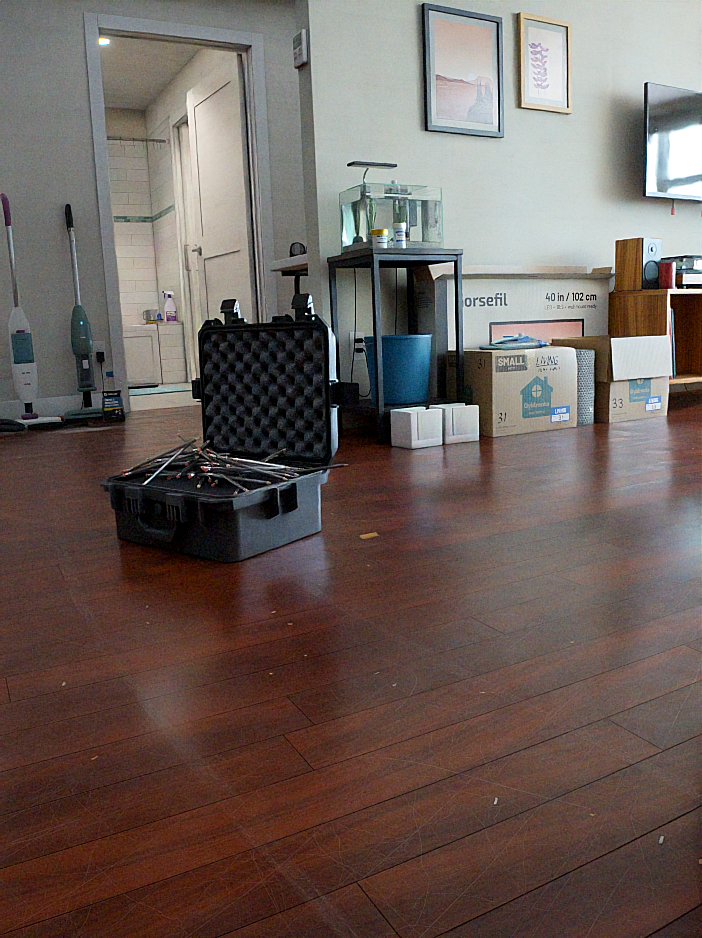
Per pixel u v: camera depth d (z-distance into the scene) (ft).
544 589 4.177
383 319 10.467
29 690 3.216
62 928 1.890
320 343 5.462
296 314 5.589
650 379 10.557
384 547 5.082
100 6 12.926
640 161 12.258
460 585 4.300
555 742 2.668
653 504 5.894
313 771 2.560
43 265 13.171
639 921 1.839
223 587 4.428
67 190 13.162
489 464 7.766
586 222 11.906
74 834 2.264
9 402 13.216
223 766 2.608
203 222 17.077
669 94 11.690
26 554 5.243
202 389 6.200
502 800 2.357
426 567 4.637
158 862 2.133
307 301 5.461
